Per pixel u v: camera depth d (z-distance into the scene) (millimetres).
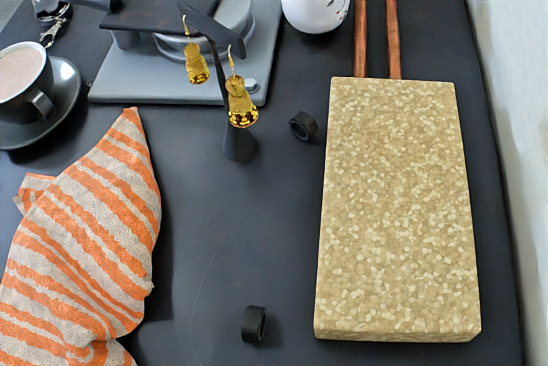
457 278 317
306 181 403
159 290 347
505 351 314
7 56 430
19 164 418
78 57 505
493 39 474
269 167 412
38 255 323
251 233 375
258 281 352
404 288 314
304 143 427
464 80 471
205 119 445
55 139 435
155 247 368
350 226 342
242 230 377
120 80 463
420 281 317
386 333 301
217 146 426
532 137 365
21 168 415
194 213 386
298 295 345
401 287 315
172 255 364
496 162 412
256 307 324
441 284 315
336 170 371
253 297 344
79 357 269
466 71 478
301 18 477
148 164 390
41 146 430
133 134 408
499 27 453
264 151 422
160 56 482
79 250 341
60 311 286
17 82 406
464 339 311
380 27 519
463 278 317
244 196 395
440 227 340
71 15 555
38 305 312
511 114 417
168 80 460
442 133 391
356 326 300
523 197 379
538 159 350
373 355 318
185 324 331
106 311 316
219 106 454
